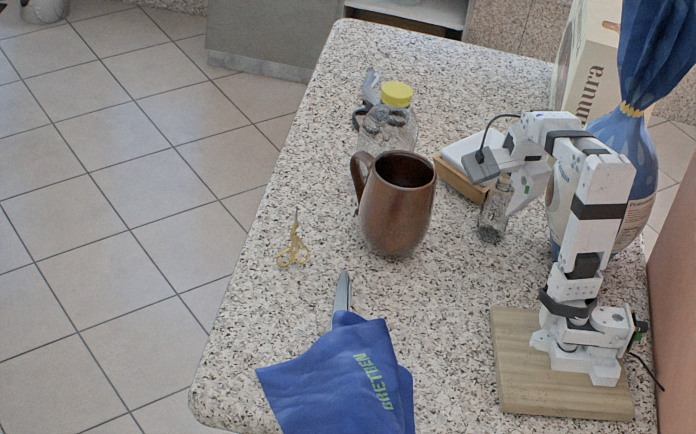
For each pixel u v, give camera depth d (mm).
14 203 2779
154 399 2396
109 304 2584
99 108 3193
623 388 1179
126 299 2611
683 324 1179
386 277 1256
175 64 3470
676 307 1223
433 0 3406
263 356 1118
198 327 2599
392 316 1209
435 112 1553
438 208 1379
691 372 1111
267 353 1123
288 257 1244
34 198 2813
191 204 2943
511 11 3655
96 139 3072
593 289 1145
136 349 2496
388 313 1211
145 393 2403
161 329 2564
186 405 2406
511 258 1335
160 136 3150
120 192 2914
